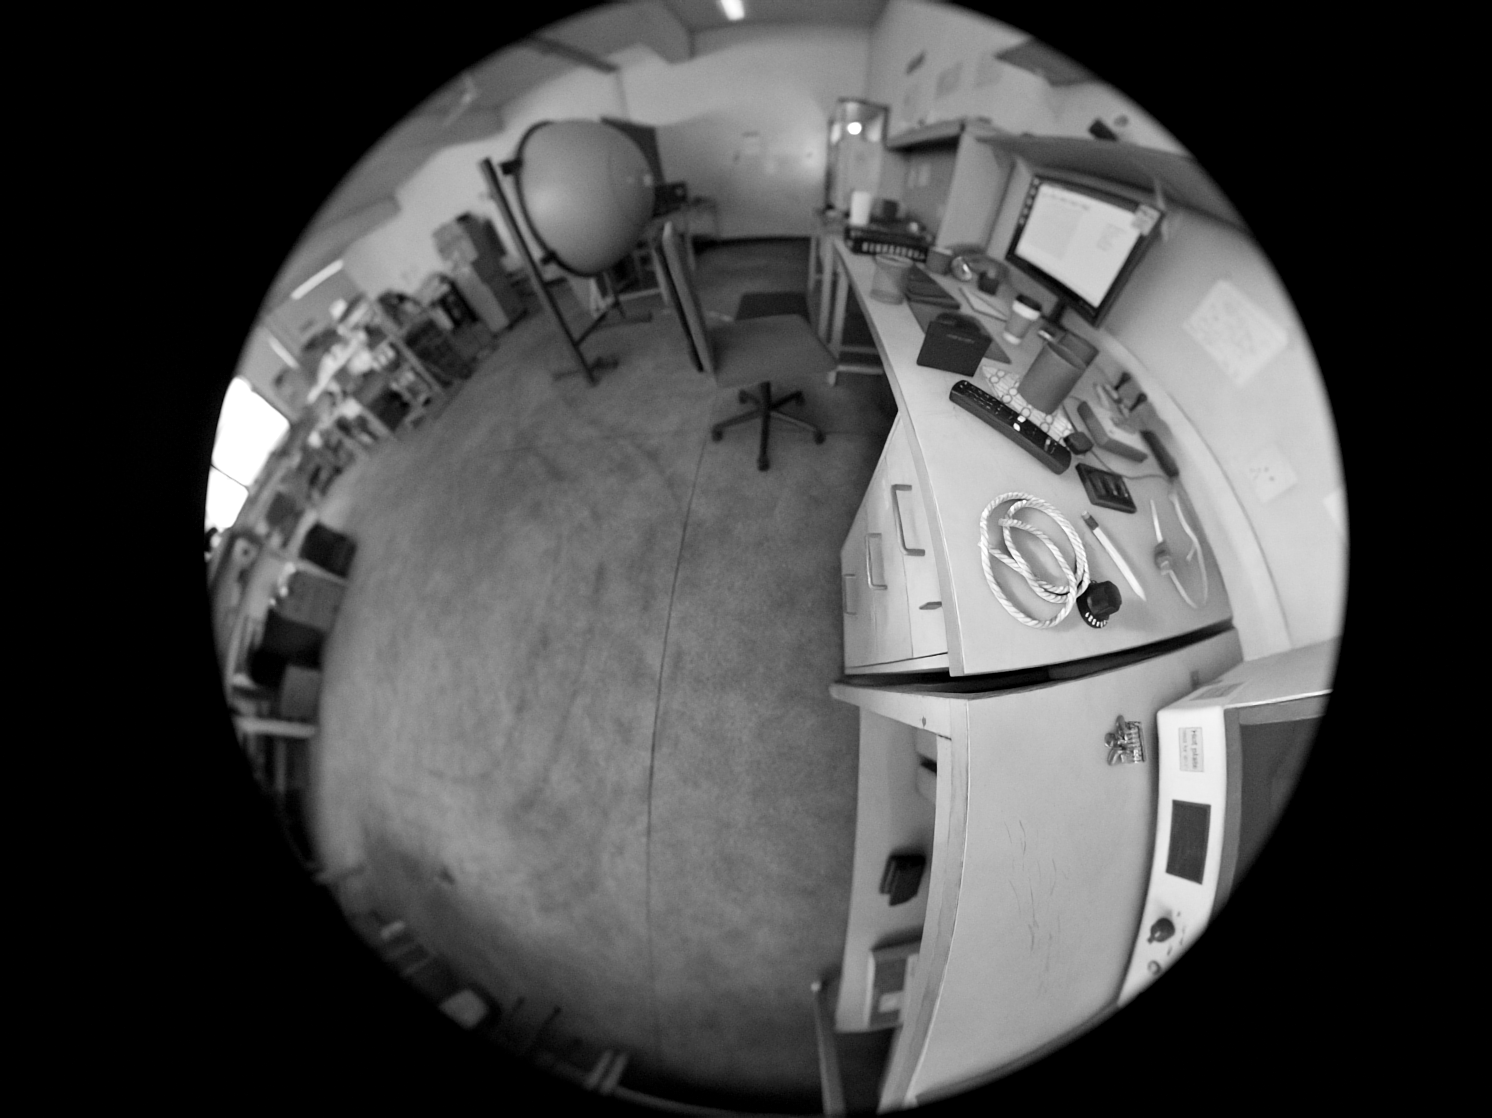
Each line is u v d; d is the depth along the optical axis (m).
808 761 0.789
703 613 0.999
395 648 0.887
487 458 1.428
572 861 0.602
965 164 0.505
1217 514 0.237
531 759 0.756
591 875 0.587
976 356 0.361
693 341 0.762
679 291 0.584
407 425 1.910
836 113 1.300
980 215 0.677
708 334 0.775
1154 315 0.278
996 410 0.330
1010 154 0.375
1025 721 0.194
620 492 1.235
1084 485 0.300
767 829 0.697
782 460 1.279
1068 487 0.302
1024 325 0.423
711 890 0.598
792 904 0.576
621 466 1.303
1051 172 0.327
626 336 1.942
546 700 0.855
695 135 1.781
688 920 0.539
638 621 0.988
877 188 1.343
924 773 0.565
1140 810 0.125
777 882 0.614
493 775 0.706
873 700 0.460
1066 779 0.164
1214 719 0.089
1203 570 0.230
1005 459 0.319
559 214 0.750
